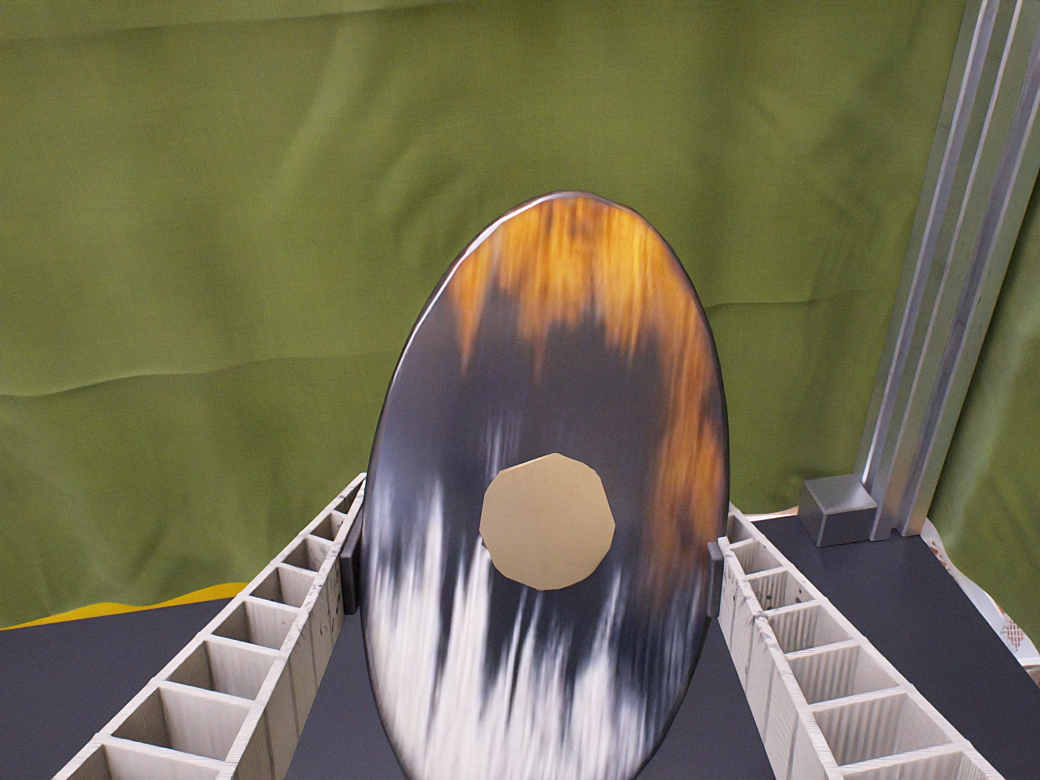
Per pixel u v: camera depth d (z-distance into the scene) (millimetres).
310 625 112
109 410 462
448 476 131
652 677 133
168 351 446
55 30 348
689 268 463
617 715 132
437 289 131
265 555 542
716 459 133
